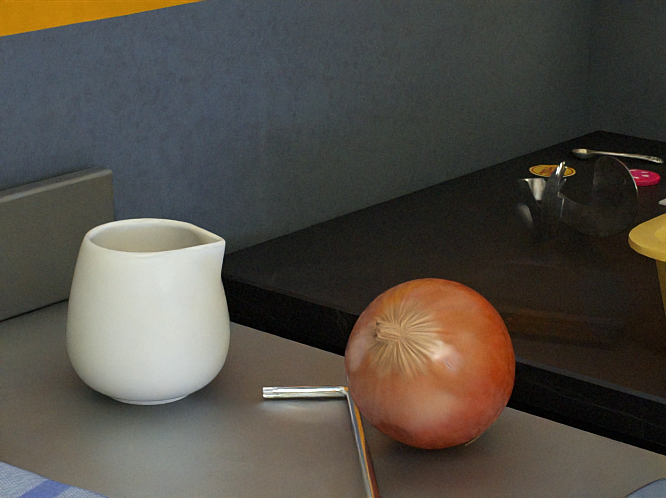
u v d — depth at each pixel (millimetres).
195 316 789
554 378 863
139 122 995
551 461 753
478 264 1025
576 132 1392
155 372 786
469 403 721
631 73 1360
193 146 1036
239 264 1020
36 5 916
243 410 805
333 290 975
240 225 1085
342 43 1129
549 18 1324
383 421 731
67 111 949
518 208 1143
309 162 1127
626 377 851
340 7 1119
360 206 1181
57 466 743
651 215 1131
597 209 1065
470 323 722
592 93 1388
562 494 721
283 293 974
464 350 715
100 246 826
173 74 1009
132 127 992
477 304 732
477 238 1076
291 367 859
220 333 804
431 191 1182
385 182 1198
